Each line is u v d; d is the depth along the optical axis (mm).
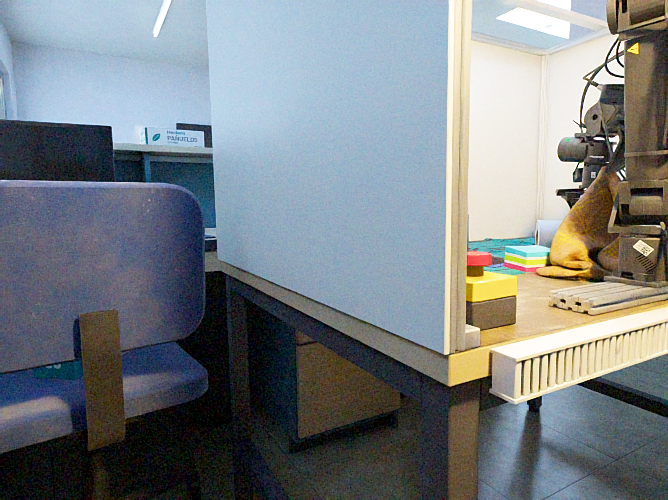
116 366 787
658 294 590
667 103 542
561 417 1704
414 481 1324
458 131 374
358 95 487
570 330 470
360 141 489
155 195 805
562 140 1080
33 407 807
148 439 1587
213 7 1001
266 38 722
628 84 577
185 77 5768
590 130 1005
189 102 5819
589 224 793
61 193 719
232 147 940
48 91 5050
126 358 1050
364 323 519
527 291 663
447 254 381
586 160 1031
